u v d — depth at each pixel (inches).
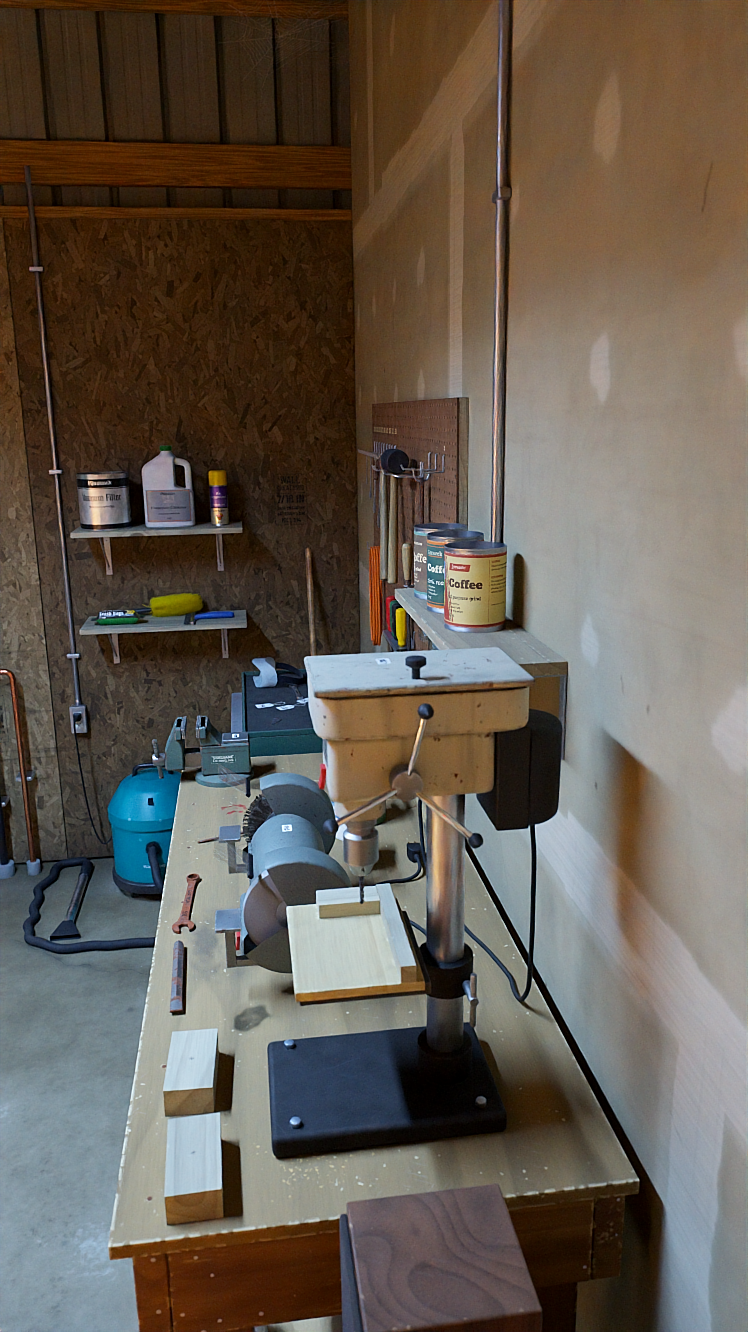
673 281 38.52
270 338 138.93
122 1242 40.71
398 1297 34.47
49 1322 75.78
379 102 108.19
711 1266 39.42
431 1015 48.05
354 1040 51.71
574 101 48.37
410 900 68.80
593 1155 45.05
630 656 44.71
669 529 39.97
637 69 40.89
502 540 65.80
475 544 63.13
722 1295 38.56
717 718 36.65
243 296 137.05
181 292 135.79
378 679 41.99
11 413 136.58
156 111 134.75
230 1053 52.64
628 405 43.54
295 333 139.24
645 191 40.69
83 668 146.79
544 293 54.45
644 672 43.21
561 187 50.85
